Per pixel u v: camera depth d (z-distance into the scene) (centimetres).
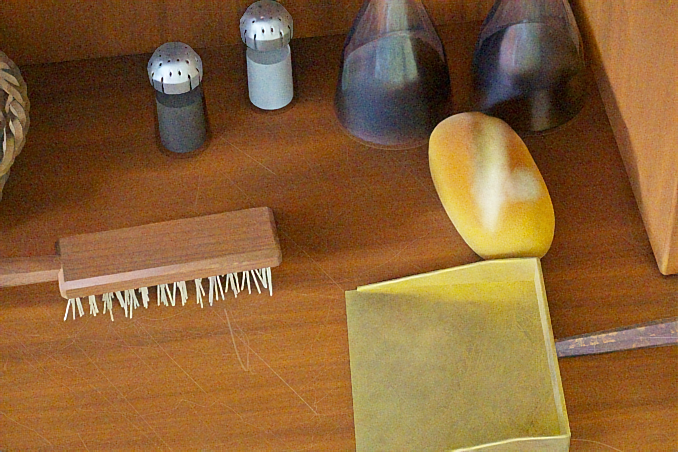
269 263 109.7
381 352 108.2
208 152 121.3
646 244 114.3
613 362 107.5
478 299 111.0
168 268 108.5
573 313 110.3
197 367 108.0
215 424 104.9
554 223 113.0
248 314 110.9
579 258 113.6
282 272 113.3
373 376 107.0
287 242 115.2
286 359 108.3
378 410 105.1
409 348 108.3
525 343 108.4
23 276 108.3
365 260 113.9
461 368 107.1
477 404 105.2
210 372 107.7
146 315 111.0
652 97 109.4
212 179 119.4
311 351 108.7
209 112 124.1
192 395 106.5
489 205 111.9
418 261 113.7
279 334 109.7
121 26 126.5
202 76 126.8
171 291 112.4
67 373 107.9
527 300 110.9
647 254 113.7
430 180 118.9
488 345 108.4
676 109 104.0
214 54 128.5
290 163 120.3
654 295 111.2
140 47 128.1
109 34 126.9
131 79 126.8
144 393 106.7
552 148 120.7
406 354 107.9
